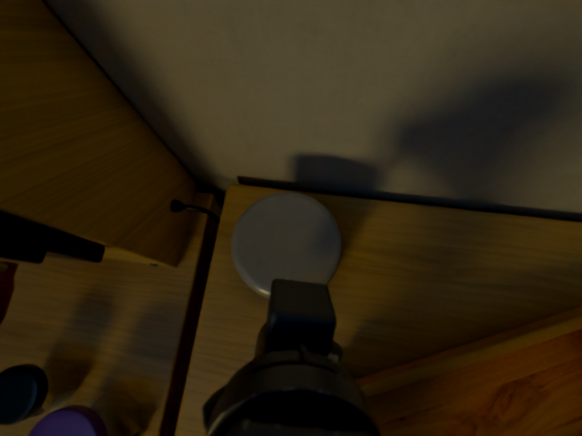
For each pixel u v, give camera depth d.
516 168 0.320
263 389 0.114
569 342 0.340
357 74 0.228
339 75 0.232
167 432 0.434
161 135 0.360
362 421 0.119
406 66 0.215
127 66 0.255
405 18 0.181
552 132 0.259
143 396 0.405
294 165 0.386
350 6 0.179
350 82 0.237
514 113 0.244
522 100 0.230
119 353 0.422
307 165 0.381
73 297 0.447
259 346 0.169
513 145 0.284
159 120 0.329
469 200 0.412
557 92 0.218
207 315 0.381
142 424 0.396
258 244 0.288
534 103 0.231
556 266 0.373
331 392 0.114
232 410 0.115
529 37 0.182
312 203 0.297
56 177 0.227
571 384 0.329
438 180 0.370
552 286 0.367
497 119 0.253
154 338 0.425
